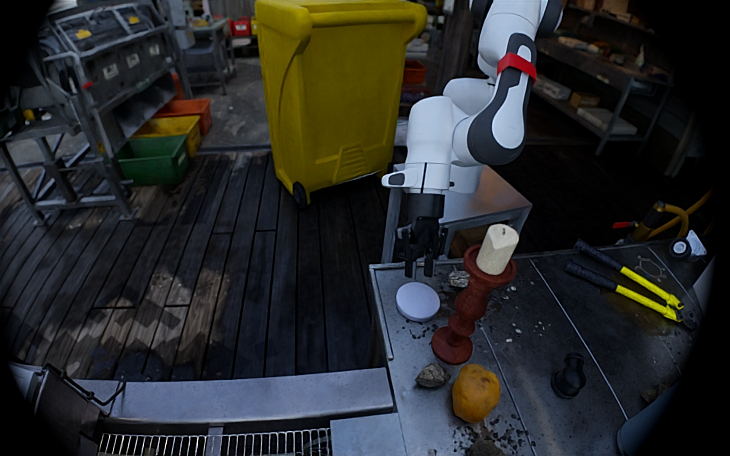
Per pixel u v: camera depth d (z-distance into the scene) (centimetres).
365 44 183.1
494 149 51.6
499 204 112.5
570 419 47.6
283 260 197.2
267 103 223.5
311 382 53.1
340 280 186.1
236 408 49.3
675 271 72.3
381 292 67.7
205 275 186.7
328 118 200.7
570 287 69.1
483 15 69.1
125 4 238.4
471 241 213.5
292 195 244.5
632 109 324.9
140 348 149.5
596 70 292.2
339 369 146.2
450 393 51.9
